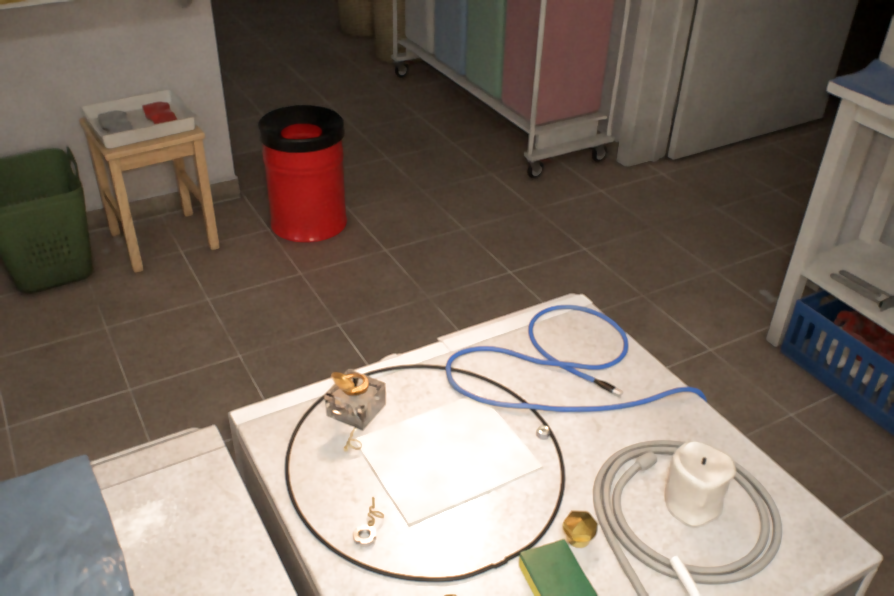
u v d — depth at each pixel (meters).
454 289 2.857
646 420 1.161
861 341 2.490
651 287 2.893
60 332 2.622
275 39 4.765
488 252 3.046
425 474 1.067
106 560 0.942
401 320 2.712
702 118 3.611
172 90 2.903
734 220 3.270
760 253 3.084
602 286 2.891
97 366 2.498
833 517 1.033
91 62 2.797
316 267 2.942
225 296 2.793
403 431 1.127
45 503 1.019
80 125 2.887
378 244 3.071
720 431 1.147
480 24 3.553
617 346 1.289
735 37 3.449
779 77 3.728
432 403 1.178
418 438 1.118
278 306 2.756
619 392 1.192
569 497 1.048
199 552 0.973
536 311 1.356
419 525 1.008
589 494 1.053
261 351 2.571
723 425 1.157
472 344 1.286
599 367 1.237
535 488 1.058
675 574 0.951
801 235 2.431
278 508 1.026
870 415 2.391
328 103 4.072
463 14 3.662
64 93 2.806
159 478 1.062
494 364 1.248
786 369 2.562
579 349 1.281
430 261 2.990
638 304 2.812
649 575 0.959
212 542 0.984
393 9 4.133
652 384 1.221
